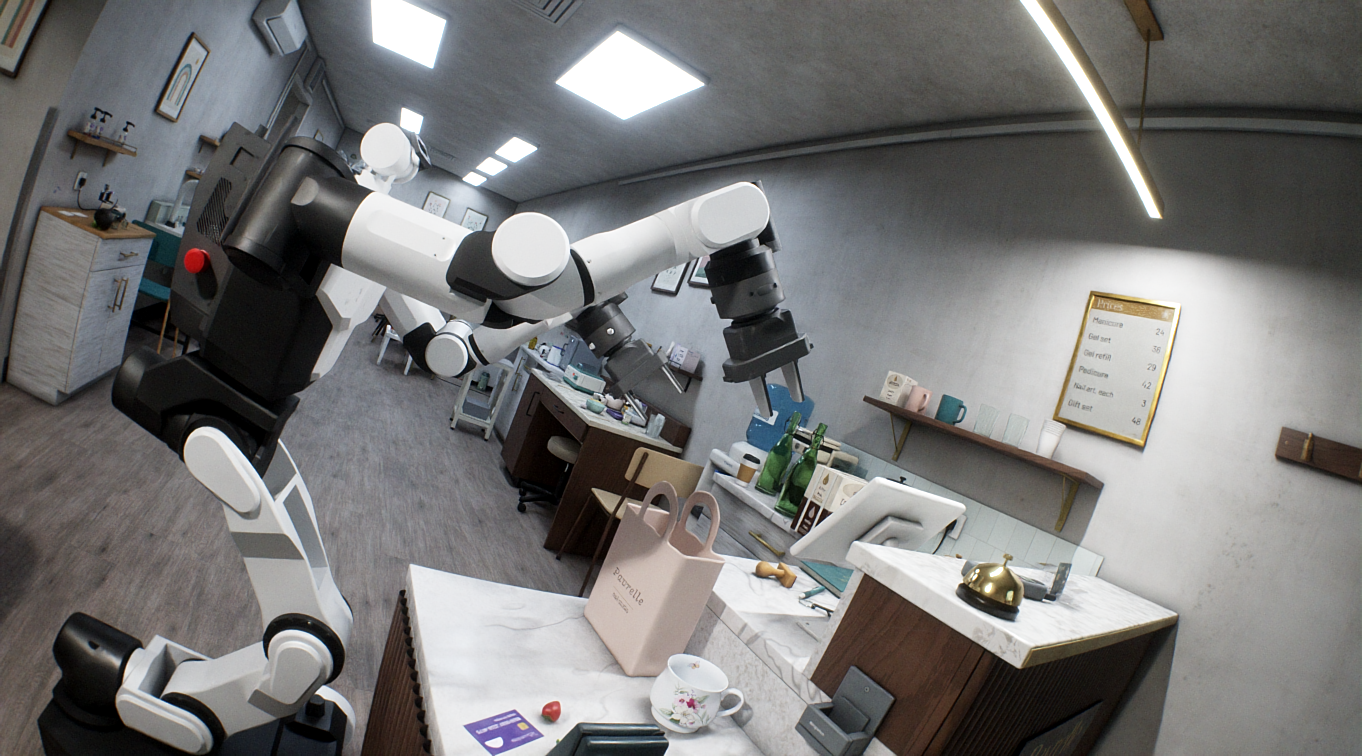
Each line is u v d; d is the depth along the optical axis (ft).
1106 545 4.419
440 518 9.114
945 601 1.937
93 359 5.781
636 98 11.658
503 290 1.799
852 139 9.733
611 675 2.581
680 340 12.279
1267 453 3.337
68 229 4.801
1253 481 3.385
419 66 14.360
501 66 12.637
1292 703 2.333
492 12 9.827
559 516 9.909
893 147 8.784
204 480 2.083
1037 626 1.870
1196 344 4.210
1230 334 3.917
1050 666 2.113
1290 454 3.109
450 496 10.252
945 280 7.176
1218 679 3.006
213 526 5.370
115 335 6.434
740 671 2.649
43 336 4.787
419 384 17.830
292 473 2.681
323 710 3.143
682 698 2.267
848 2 6.232
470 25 10.710
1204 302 4.220
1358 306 2.779
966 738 1.852
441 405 16.547
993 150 7.054
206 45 7.751
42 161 4.181
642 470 8.428
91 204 5.947
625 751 1.360
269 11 9.286
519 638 2.578
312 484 7.874
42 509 3.427
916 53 6.645
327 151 1.716
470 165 27.174
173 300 1.934
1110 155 5.492
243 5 8.408
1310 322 3.205
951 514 3.009
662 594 2.644
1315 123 3.219
